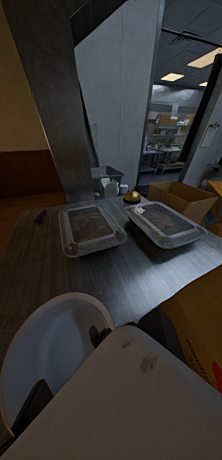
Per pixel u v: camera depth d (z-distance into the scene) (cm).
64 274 26.6
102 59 97.6
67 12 23.4
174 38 230.8
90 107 116.3
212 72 140.8
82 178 48.5
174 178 421.3
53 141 37.5
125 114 128.5
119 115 127.6
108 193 77.3
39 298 22.6
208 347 11.6
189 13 180.5
